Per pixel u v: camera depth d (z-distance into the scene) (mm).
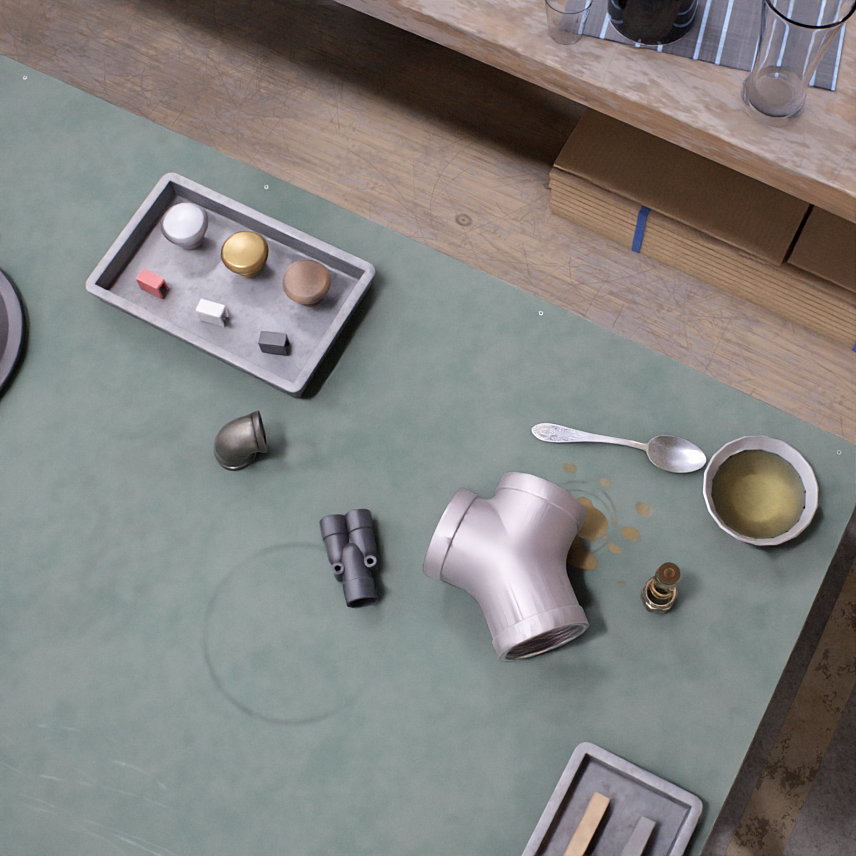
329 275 1055
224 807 918
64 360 1055
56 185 1122
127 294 1077
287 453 1026
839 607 1852
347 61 1884
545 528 935
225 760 931
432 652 965
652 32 1169
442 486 1017
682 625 975
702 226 1649
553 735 942
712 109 1162
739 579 990
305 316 1070
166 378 1050
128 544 994
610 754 915
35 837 906
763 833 1727
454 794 924
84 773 925
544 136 1835
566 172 1700
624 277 1747
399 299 1081
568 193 1720
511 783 928
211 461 1022
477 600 944
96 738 935
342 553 973
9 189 1120
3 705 943
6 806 914
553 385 1052
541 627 902
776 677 961
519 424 1038
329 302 1076
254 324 1067
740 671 962
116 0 1927
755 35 1194
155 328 1068
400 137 1832
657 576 921
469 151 1824
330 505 1009
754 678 960
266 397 1045
